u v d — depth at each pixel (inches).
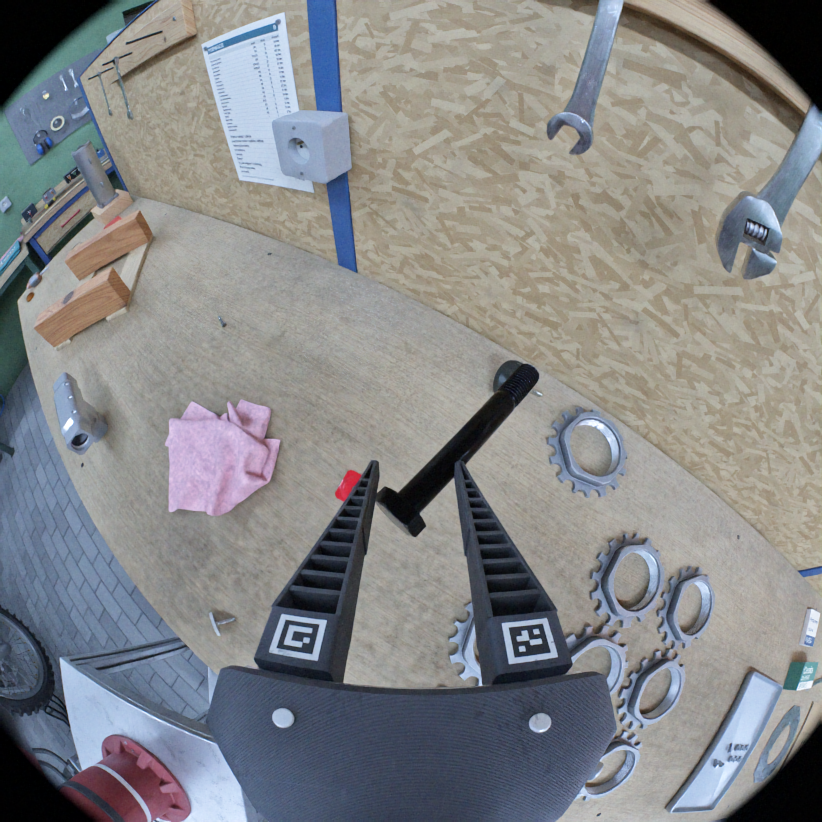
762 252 4.80
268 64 9.41
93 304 17.62
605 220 9.78
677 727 9.34
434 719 2.31
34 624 30.99
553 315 15.28
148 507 14.41
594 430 17.11
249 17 6.60
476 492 6.80
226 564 13.68
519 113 8.11
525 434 16.89
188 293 20.56
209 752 10.56
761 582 12.68
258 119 13.15
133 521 13.99
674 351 11.94
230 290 20.55
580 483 15.61
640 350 13.31
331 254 21.42
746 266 5.49
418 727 2.23
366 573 13.98
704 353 10.79
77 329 18.45
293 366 18.09
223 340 18.78
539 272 13.78
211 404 17.01
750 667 10.02
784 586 12.16
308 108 11.60
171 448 15.40
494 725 2.20
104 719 9.60
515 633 3.49
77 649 32.08
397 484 15.69
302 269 21.30
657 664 11.21
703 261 8.13
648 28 2.84
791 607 11.23
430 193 13.41
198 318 19.54
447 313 20.03
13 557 36.19
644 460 16.44
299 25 7.05
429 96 9.04
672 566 13.88
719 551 13.99
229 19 6.64
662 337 11.92
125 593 39.51
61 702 23.68
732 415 11.55
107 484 14.65
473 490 6.80
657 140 6.02
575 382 17.95
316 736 2.07
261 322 19.35
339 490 15.33
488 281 16.09
